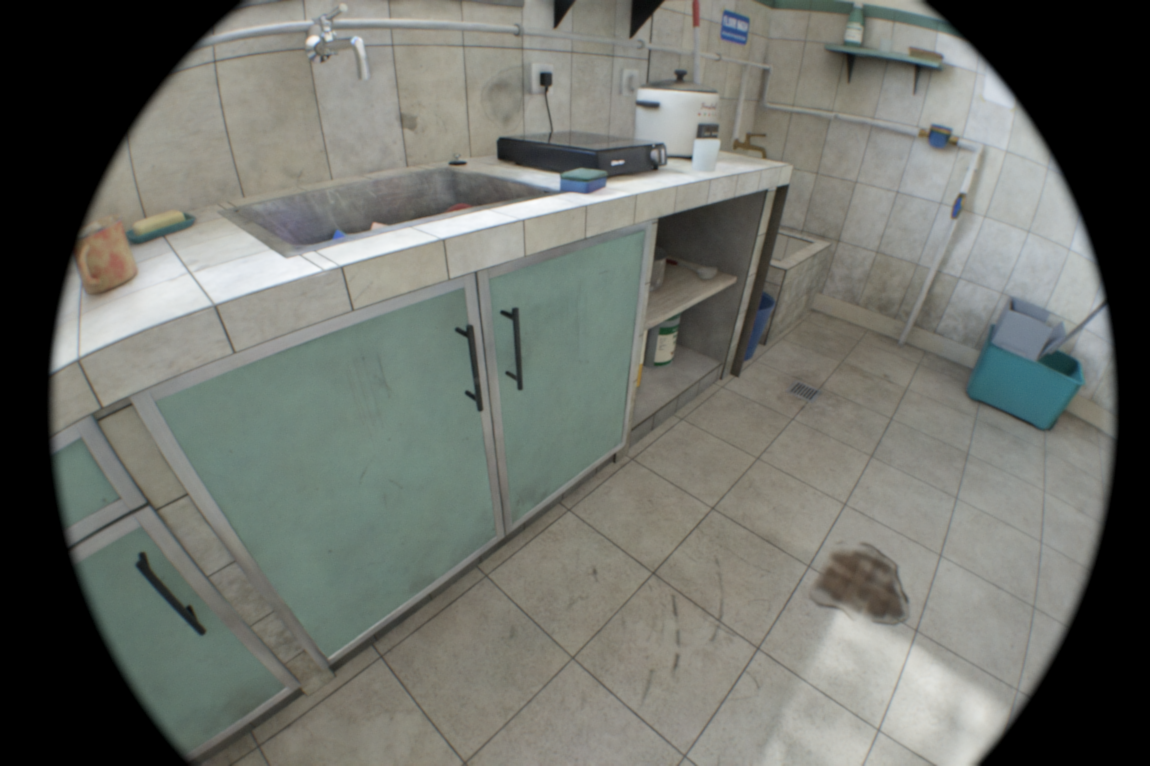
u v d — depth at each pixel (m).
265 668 0.740
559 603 1.095
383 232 0.658
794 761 0.820
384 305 0.634
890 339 2.283
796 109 2.066
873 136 1.953
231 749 0.771
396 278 0.613
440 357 0.752
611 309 1.055
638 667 0.978
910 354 2.165
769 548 1.240
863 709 0.895
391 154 1.084
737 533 1.279
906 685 0.930
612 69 1.464
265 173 0.899
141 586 0.521
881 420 1.722
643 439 1.589
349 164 1.022
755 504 1.367
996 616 1.052
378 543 0.829
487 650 0.996
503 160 1.147
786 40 1.995
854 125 1.985
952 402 1.842
